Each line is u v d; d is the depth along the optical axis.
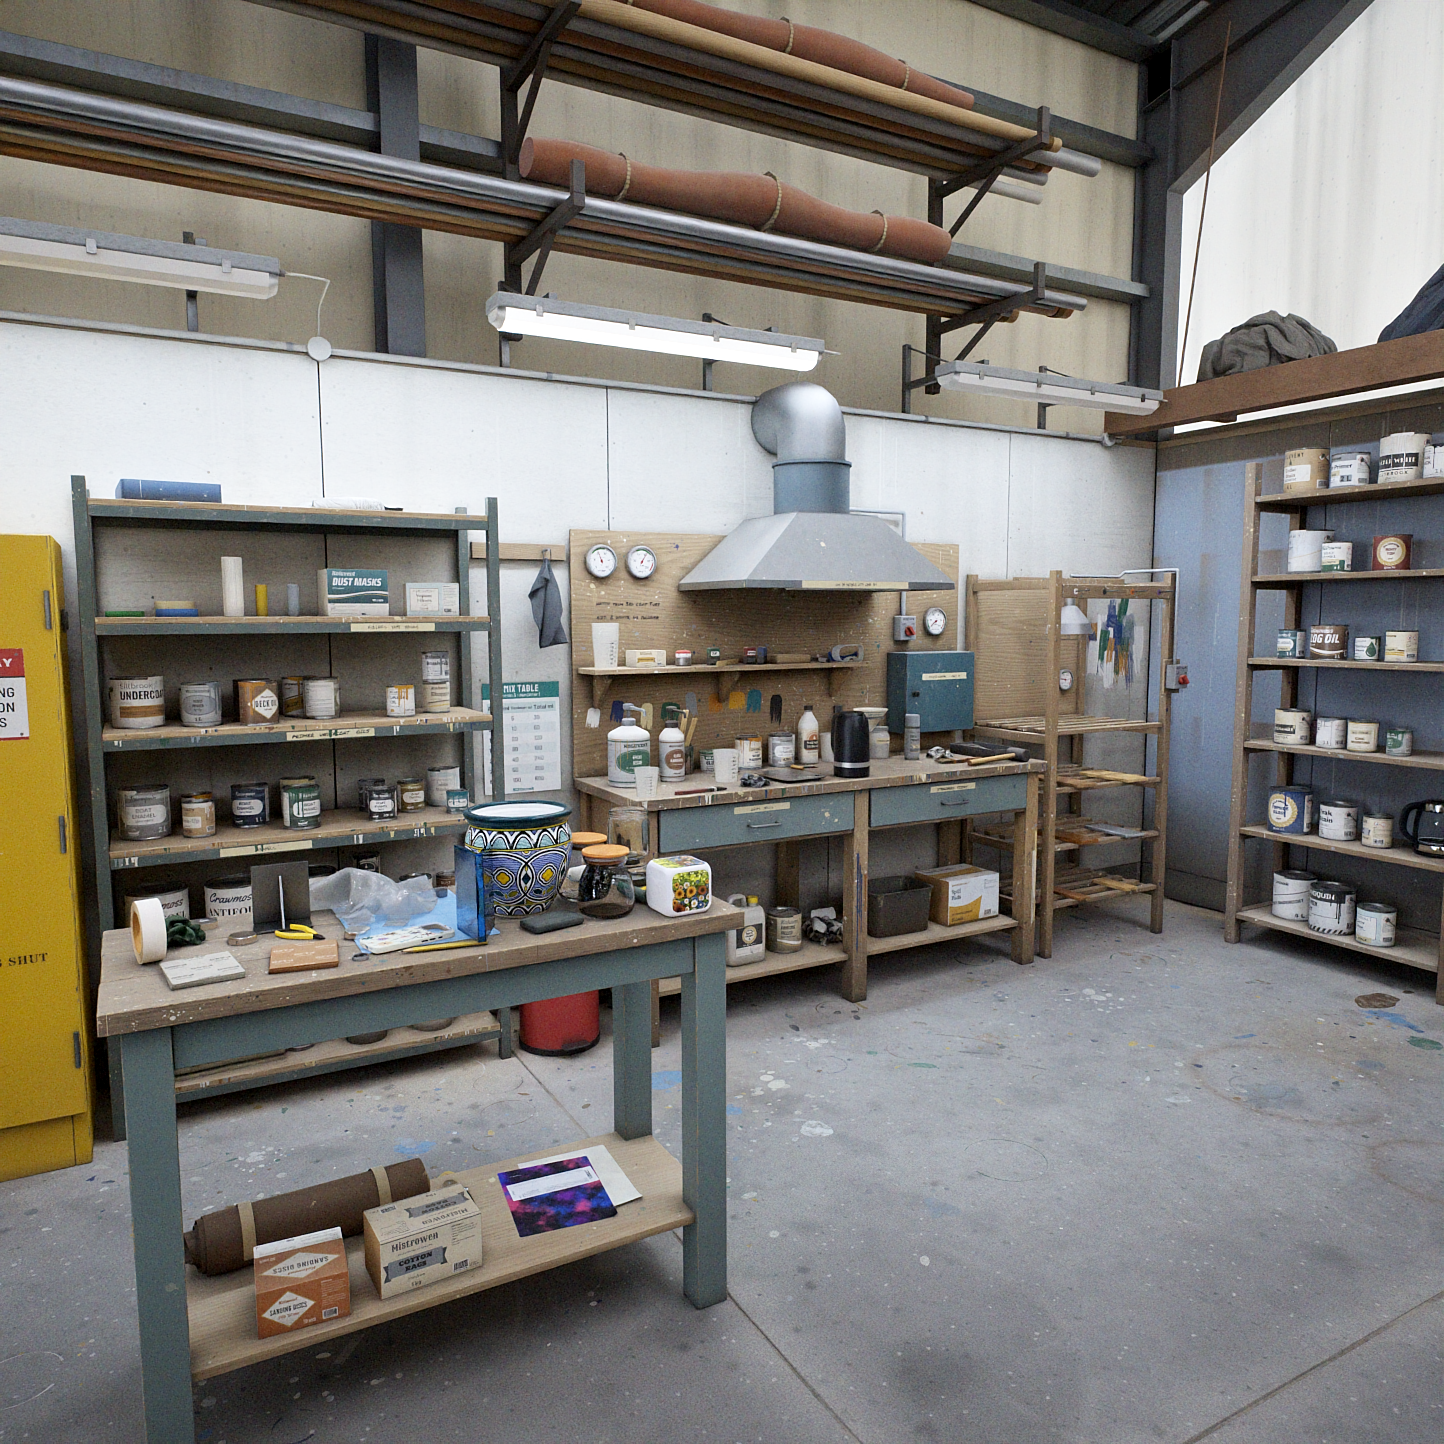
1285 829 4.707
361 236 3.810
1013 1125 3.178
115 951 2.001
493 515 3.479
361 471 3.654
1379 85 4.796
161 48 3.463
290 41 3.636
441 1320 2.306
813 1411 2.039
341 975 1.868
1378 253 4.850
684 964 2.250
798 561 3.938
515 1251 2.188
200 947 2.025
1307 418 4.888
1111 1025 3.949
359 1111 3.279
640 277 4.342
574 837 2.342
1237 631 5.254
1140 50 5.461
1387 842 4.417
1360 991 4.296
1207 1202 2.760
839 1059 3.654
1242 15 5.153
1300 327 4.650
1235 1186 2.836
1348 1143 3.065
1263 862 5.196
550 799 4.099
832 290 4.325
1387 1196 2.785
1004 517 5.121
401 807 3.629
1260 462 5.101
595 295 4.252
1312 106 5.070
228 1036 1.817
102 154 3.054
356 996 1.918
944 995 4.265
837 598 4.650
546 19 3.420
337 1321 1.973
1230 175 5.461
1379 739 4.681
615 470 4.113
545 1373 2.144
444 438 3.783
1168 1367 2.156
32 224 2.743
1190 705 5.509
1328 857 4.910
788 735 4.394
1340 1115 3.236
